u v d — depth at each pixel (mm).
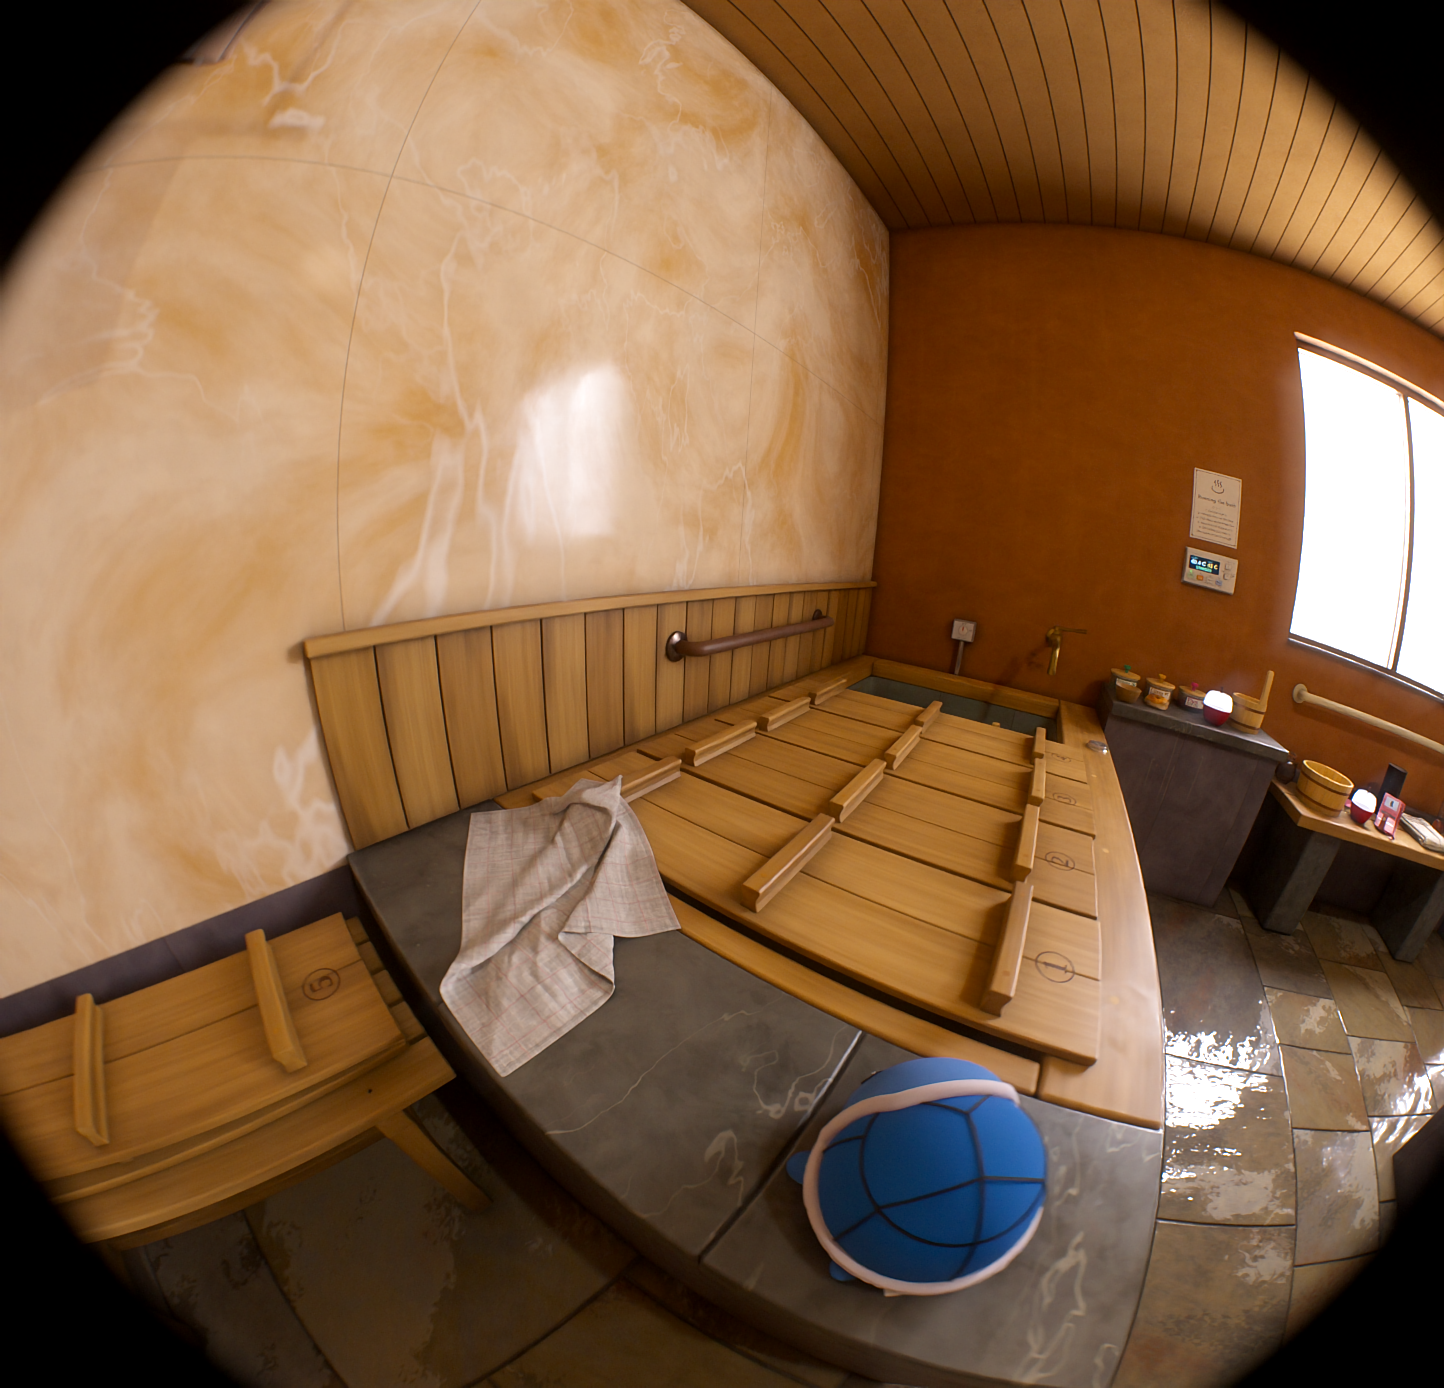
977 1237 147
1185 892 1167
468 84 270
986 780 910
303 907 496
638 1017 402
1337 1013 488
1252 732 1027
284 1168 195
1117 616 1439
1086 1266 130
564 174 490
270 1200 268
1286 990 671
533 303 570
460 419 556
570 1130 280
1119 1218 158
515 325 564
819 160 975
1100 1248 140
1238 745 1000
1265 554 1021
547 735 826
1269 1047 538
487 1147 553
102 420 159
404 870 548
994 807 812
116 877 250
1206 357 944
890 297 1587
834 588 1629
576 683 853
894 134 855
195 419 266
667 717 1091
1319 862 787
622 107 478
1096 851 676
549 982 413
